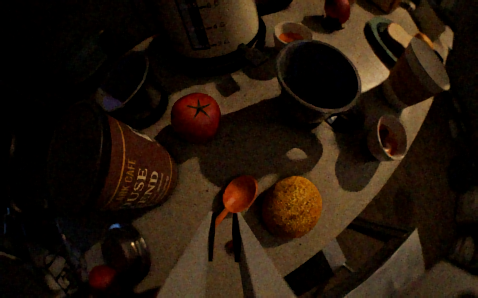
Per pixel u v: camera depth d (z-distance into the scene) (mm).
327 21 249
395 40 196
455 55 636
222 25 178
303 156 216
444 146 889
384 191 962
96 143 100
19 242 319
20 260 68
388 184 966
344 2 194
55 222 247
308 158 214
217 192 221
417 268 185
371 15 255
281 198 178
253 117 235
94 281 147
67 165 102
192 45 204
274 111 233
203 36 188
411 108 202
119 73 205
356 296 208
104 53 252
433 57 112
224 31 187
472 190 520
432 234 763
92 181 93
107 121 109
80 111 111
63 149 107
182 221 219
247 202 205
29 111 160
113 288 157
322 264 728
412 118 199
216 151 232
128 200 145
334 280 889
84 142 103
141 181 152
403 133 159
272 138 226
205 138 201
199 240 66
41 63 208
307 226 170
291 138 222
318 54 167
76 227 240
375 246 888
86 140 103
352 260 901
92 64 237
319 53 165
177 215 221
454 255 512
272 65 249
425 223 813
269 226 185
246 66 254
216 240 208
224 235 209
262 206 196
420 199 874
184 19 162
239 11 169
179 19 163
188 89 258
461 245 468
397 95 180
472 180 681
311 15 266
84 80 245
